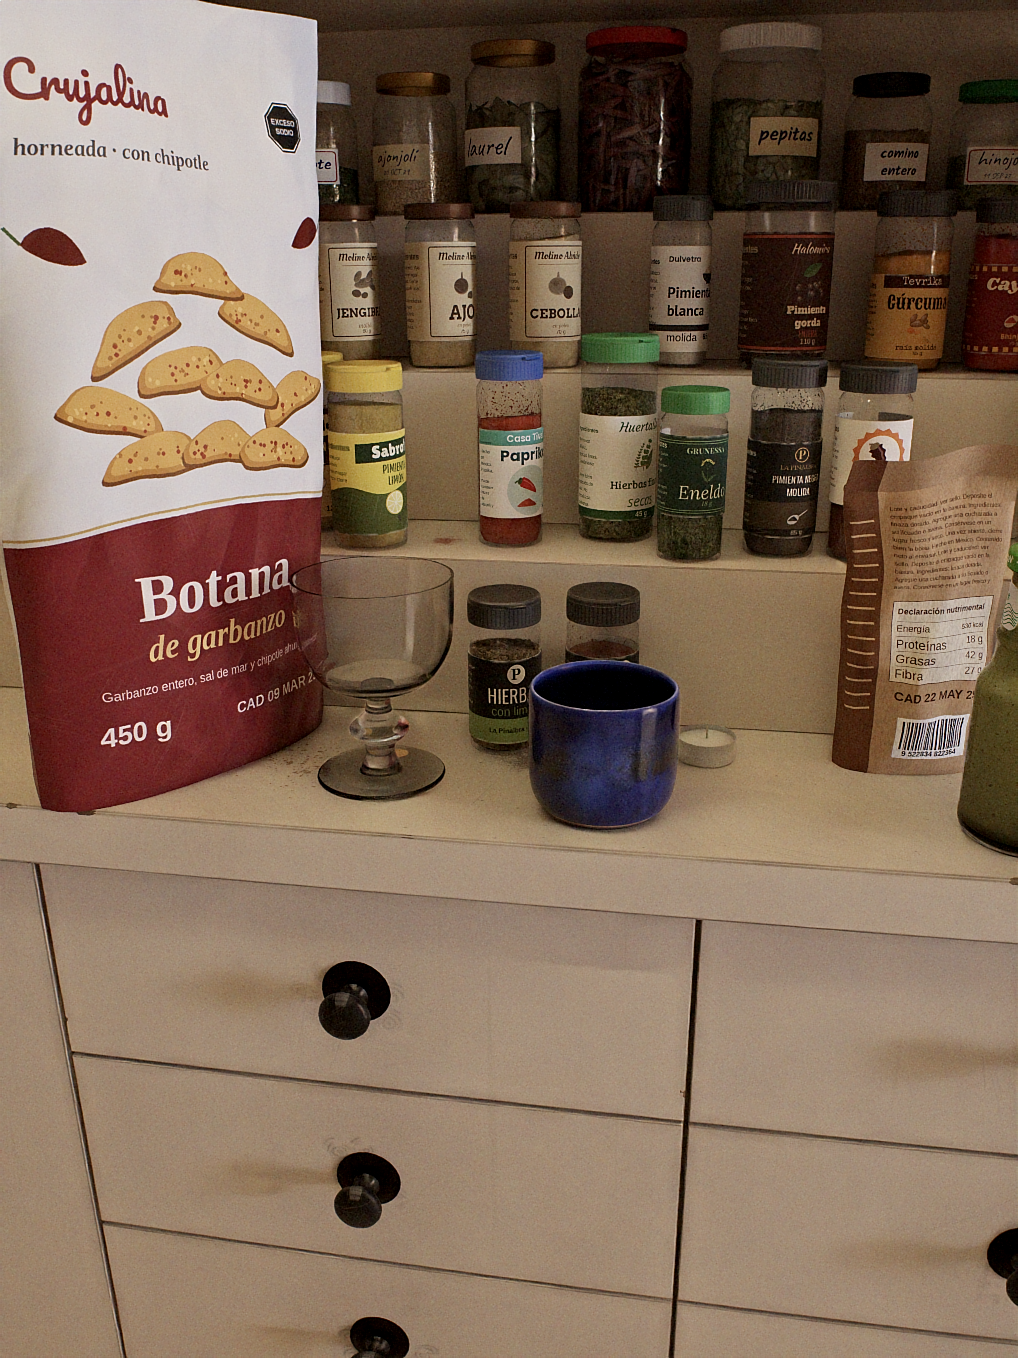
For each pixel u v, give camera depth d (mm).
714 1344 768
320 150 947
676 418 845
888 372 719
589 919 671
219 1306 835
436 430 878
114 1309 857
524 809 685
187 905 716
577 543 829
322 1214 786
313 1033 734
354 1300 809
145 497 647
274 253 694
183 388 652
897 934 625
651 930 667
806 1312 745
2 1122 808
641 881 640
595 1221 748
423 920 691
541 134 929
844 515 689
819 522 853
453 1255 779
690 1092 702
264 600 717
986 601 691
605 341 780
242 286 680
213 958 727
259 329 690
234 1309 833
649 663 791
